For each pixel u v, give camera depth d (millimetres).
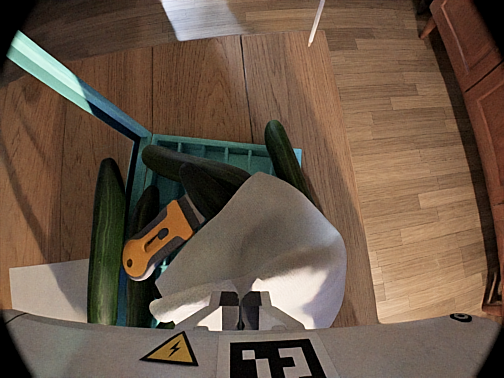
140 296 300
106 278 265
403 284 1103
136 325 292
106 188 270
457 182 1207
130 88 418
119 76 422
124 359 62
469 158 1237
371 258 1120
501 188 914
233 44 441
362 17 1377
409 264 1121
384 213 1162
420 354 64
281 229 305
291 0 1377
